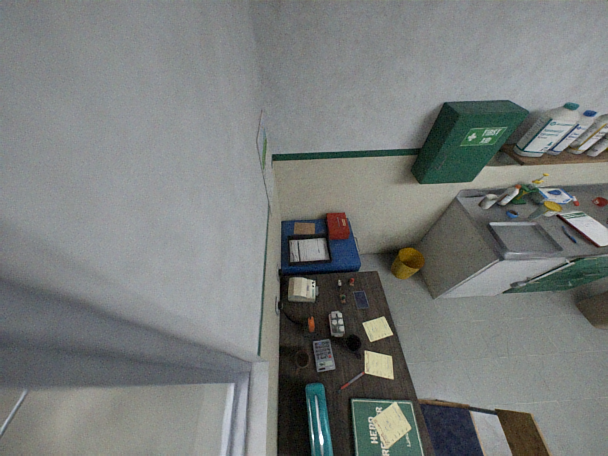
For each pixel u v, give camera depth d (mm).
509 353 1725
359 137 1206
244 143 568
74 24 130
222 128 395
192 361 371
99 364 240
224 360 520
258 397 724
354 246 1571
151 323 252
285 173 1385
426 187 1562
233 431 649
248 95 654
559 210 1442
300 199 1591
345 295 1301
